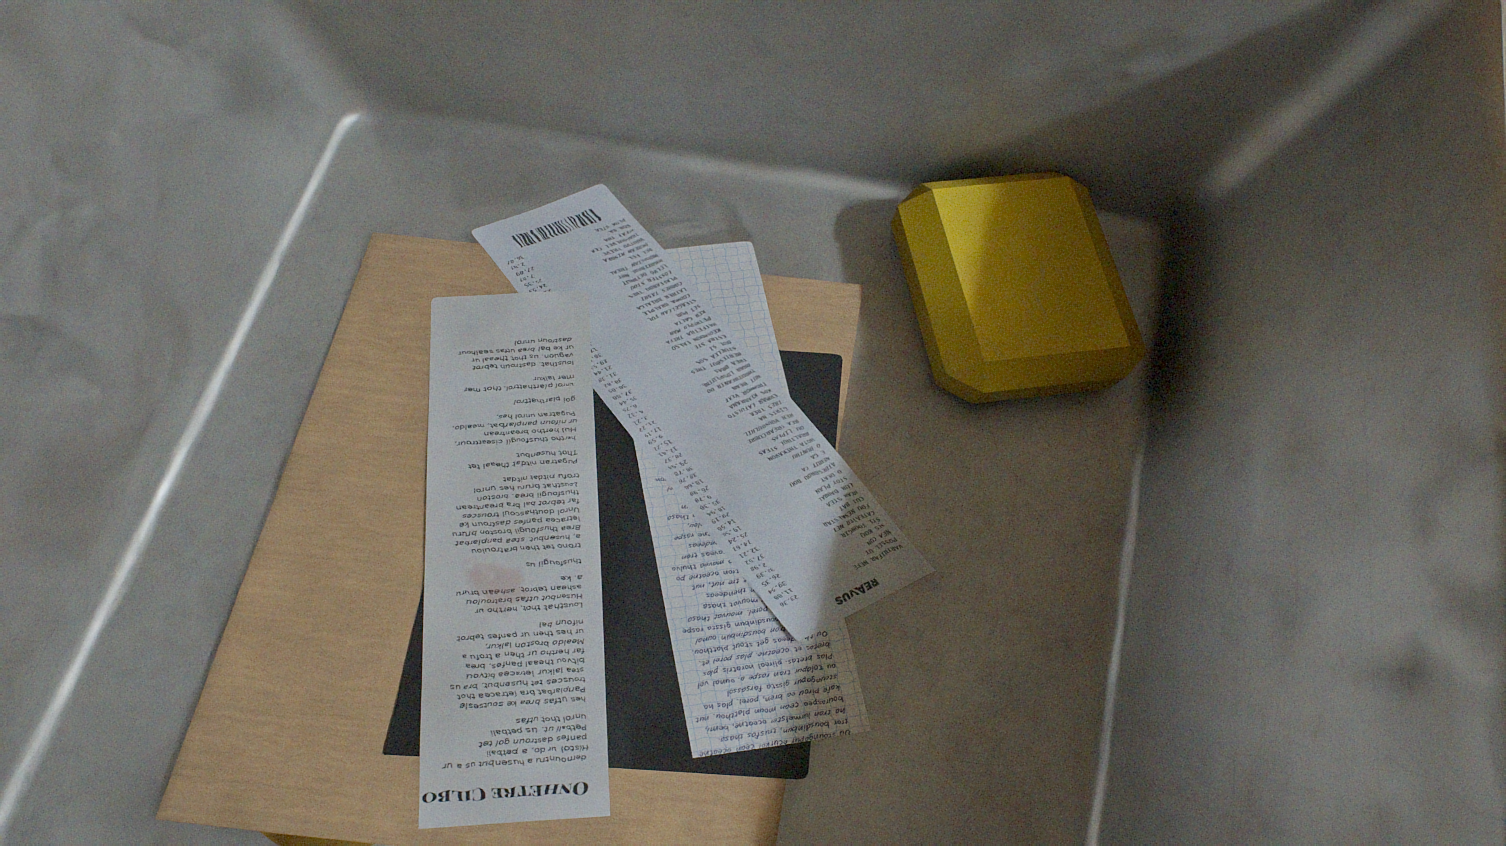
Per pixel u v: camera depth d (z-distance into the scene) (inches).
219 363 14.78
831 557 13.93
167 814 12.48
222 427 14.56
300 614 13.42
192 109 13.13
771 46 13.39
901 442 14.82
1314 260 11.56
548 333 15.06
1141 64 12.61
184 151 13.16
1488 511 7.96
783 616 13.52
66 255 11.66
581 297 15.30
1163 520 13.49
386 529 13.91
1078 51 12.55
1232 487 11.95
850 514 14.22
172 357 13.83
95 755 12.89
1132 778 12.36
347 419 14.48
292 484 14.09
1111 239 16.22
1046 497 14.58
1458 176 9.46
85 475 12.73
